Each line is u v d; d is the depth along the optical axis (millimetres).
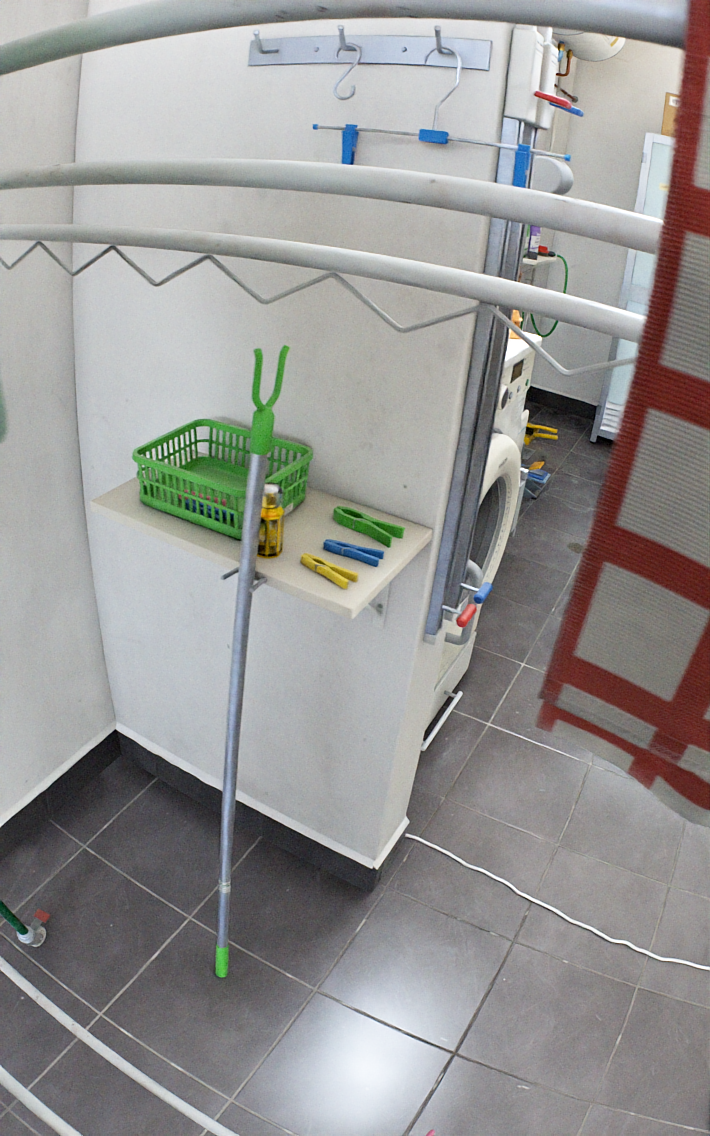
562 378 4067
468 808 1643
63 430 1201
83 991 1122
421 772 1732
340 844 1399
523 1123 962
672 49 2792
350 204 806
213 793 1530
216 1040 1084
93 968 1172
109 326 1084
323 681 1198
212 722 1416
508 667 2106
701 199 130
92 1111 903
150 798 1572
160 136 876
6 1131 816
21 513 1174
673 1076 1020
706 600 170
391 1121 968
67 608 1364
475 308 393
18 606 1235
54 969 1150
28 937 1132
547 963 1280
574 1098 1002
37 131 875
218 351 1002
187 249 469
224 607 1237
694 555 168
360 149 764
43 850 1393
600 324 355
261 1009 1156
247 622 856
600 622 195
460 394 862
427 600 1031
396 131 705
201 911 1334
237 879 1415
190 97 825
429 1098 1013
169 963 1216
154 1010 1118
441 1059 1087
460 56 647
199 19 171
